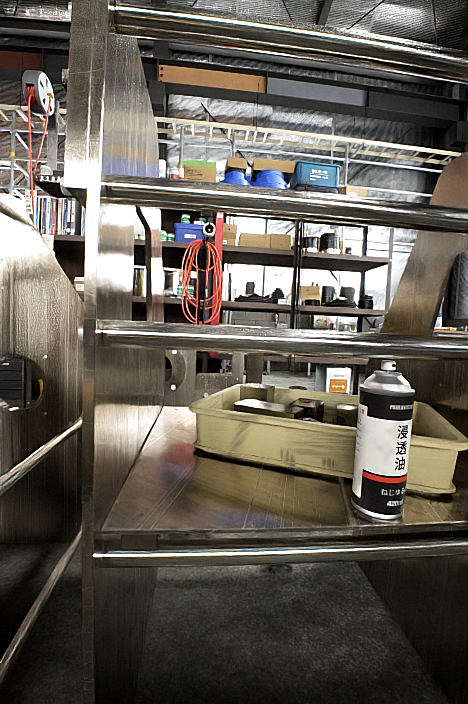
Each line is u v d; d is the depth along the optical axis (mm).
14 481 630
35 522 1034
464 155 645
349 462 506
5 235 969
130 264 458
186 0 5280
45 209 2598
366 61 362
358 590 902
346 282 6356
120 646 470
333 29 343
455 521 397
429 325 738
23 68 5067
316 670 672
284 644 731
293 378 5333
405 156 5780
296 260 2686
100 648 365
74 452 1034
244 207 352
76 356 1016
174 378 1648
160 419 803
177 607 821
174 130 5288
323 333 369
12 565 929
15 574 896
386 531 868
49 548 1015
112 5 314
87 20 299
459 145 5855
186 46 5650
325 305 3129
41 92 2493
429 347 377
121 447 446
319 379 3064
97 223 313
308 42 346
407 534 426
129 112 408
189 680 641
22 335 993
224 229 2736
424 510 422
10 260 975
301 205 353
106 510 380
